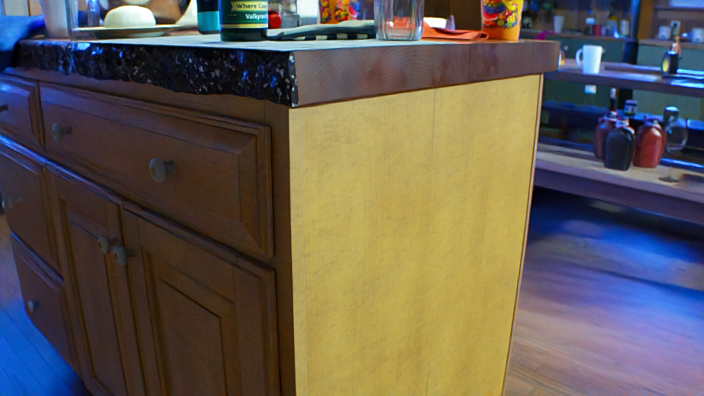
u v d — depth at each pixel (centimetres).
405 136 71.8
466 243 90.6
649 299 195.5
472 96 82.2
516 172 99.3
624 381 149.6
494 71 80.6
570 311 188.6
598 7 476.2
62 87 94.2
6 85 116.9
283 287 62.9
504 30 92.8
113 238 87.8
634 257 231.9
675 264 224.3
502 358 114.6
